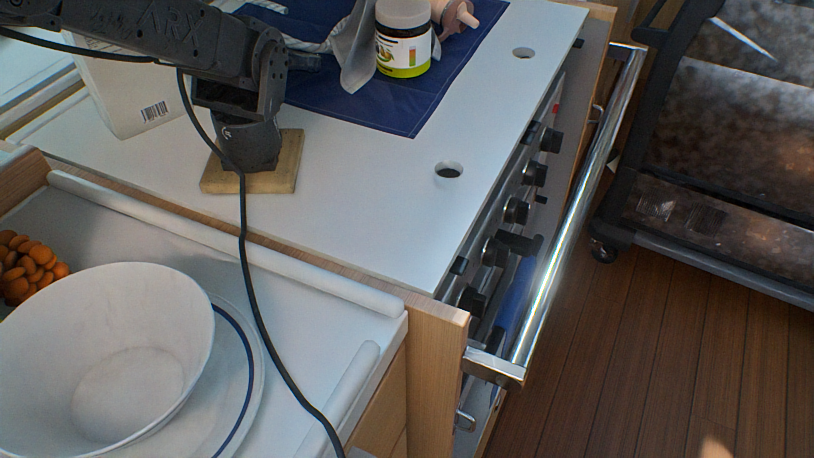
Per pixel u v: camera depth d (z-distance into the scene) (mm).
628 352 1510
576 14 853
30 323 416
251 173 598
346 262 536
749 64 1196
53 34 810
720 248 1500
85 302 438
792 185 1301
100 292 441
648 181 1487
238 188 590
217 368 452
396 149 645
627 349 1516
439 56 753
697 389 1439
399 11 685
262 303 503
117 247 548
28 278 475
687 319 1579
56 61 763
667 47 1249
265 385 450
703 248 1527
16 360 404
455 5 773
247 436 422
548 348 1520
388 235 557
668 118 1354
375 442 544
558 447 1342
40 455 346
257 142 574
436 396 590
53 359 426
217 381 445
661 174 1481
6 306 503
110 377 440
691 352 1509
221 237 531
